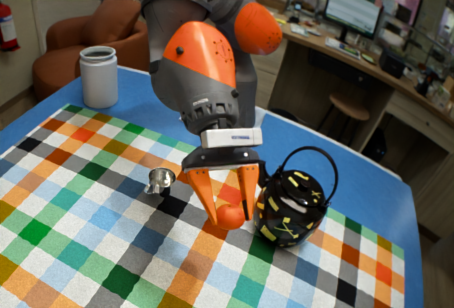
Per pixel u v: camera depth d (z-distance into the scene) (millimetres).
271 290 632
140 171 875
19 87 2505
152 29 500
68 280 676
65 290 662
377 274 625
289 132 996
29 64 2459
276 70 1502
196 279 662
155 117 1050
